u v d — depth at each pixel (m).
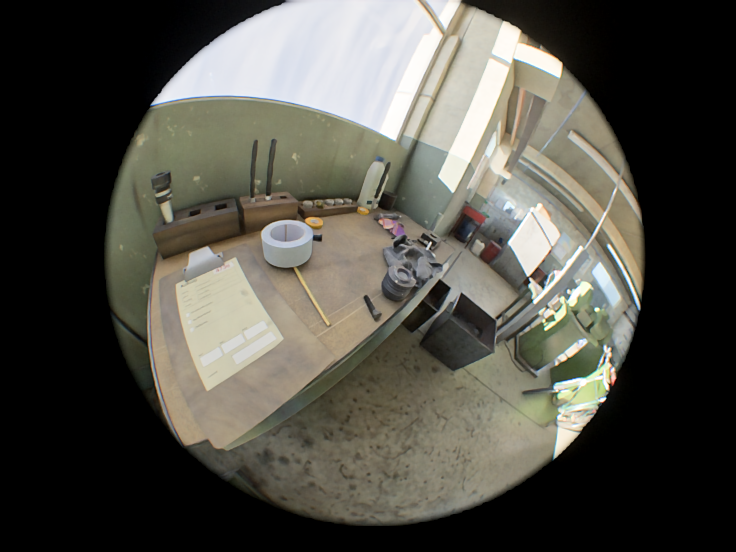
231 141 0.247
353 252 0.421
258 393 0.122
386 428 0.652
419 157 0.816
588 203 1.554
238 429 0.072
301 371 0.170
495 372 1.152
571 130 0.742
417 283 0.401
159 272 0.136
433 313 1.121
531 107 0.587
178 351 0.091
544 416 0.600
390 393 0.863
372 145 0.617
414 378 0.995
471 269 2.827
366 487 0.279
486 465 0.341
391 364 1.048
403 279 0.311
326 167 0.544
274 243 0.267
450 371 1.101
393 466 0.427
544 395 0.863
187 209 0.207
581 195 1.665
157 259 0.145
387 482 0.321
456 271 2.528
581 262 0.701
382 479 0.340
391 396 0.846
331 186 0.624
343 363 0.254
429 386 0.960
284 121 0.318
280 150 0.376
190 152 0.172
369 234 0.525
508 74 0.286
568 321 0.870
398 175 0.905
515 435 0.522
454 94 0.534
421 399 0.863
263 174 0.386
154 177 0.085
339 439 0.532
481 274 2.837
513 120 1.850
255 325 0.190
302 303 0.258
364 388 0.851
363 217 0.615
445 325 1.034
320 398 0.713
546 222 2.187
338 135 0.478
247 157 0.313
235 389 0.110
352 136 0.519
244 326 0.180
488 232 5.942
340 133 0.477
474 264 3.084
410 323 1.303
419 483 0.309
